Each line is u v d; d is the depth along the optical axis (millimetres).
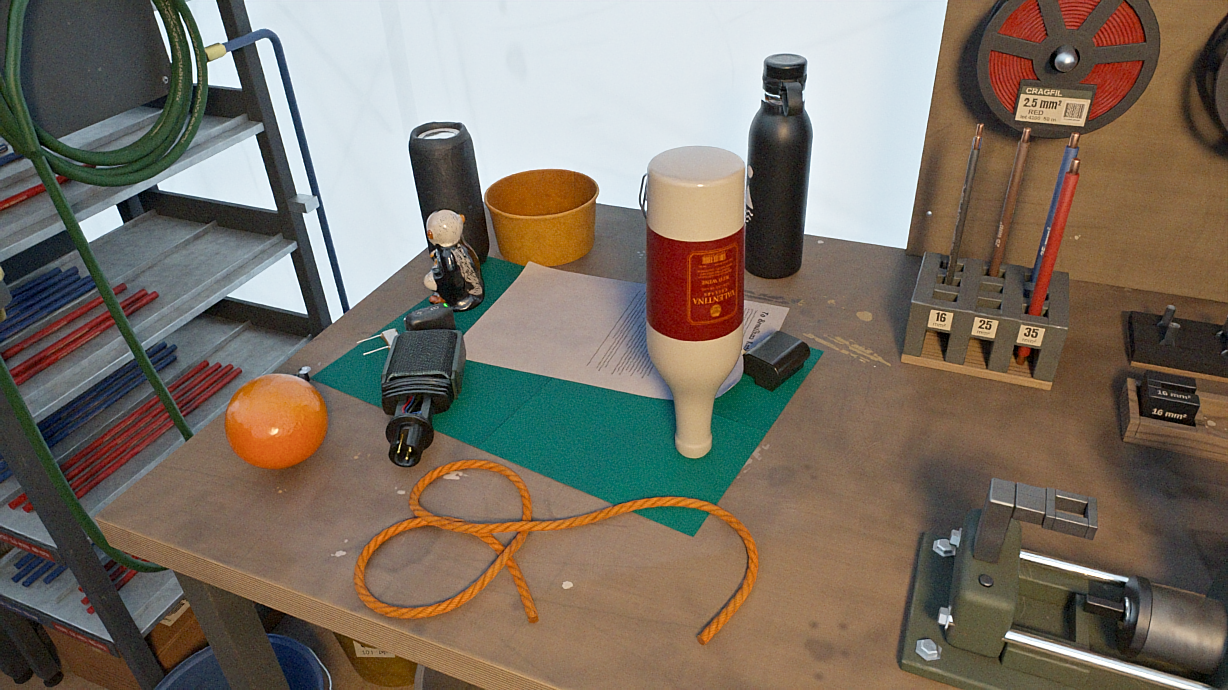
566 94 1594
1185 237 948
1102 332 932
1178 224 944
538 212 1199
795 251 1034
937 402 846
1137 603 562
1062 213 775
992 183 999
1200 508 718
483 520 741
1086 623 596
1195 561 673
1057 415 823
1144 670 551
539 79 1601
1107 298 987
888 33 1321
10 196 1181
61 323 1331
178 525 752
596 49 1520
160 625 1525
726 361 707
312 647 1711
